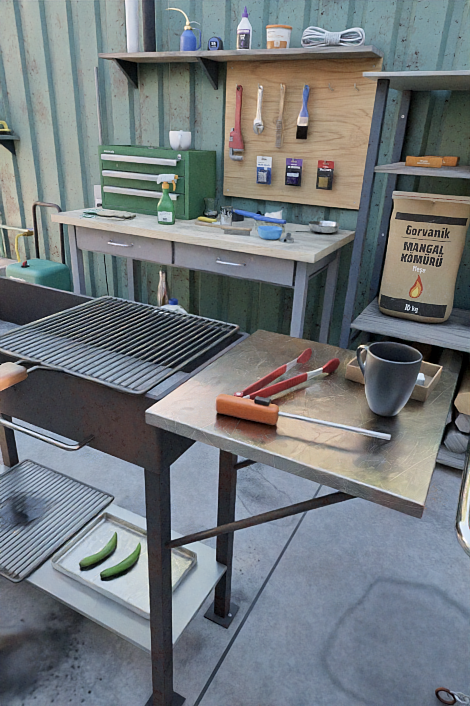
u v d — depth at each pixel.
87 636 1.411
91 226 2.397
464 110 2.066
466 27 1.971
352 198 2.371
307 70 2.268
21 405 1.034
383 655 1.397
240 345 1.071
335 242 2.142
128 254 2.423
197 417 0.796
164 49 2.595
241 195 2.630
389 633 1.458
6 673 1.311
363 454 0.723
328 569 1.658
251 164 2.545
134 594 1.286
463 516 0.656
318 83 2.265
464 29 1.976
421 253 2.032
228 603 1.475
